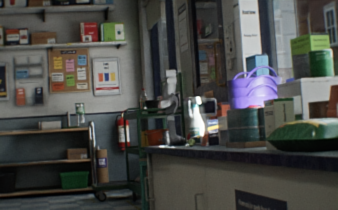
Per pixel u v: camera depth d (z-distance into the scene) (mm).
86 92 8221
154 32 8126
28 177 8013
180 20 6071
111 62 8295
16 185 7977
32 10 7961
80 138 8172
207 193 2703
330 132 1752
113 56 8317
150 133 6001
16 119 8024
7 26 8065
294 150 1893
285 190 1843
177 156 3250
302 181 1720
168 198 3655
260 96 3399
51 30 8175
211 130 3338
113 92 8268
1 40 7851
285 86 2778
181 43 6081
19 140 8017
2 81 8003
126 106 8314
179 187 3242
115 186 6820
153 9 7621
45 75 8128
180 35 6104
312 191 1659
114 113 8278
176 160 3278
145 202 4431
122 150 8271
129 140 8173
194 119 3628
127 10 8388
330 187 1553
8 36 7859
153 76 8142
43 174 8053
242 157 2174
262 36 4331
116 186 6822
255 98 3402
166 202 3718
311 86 2604
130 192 7729
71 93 8182
